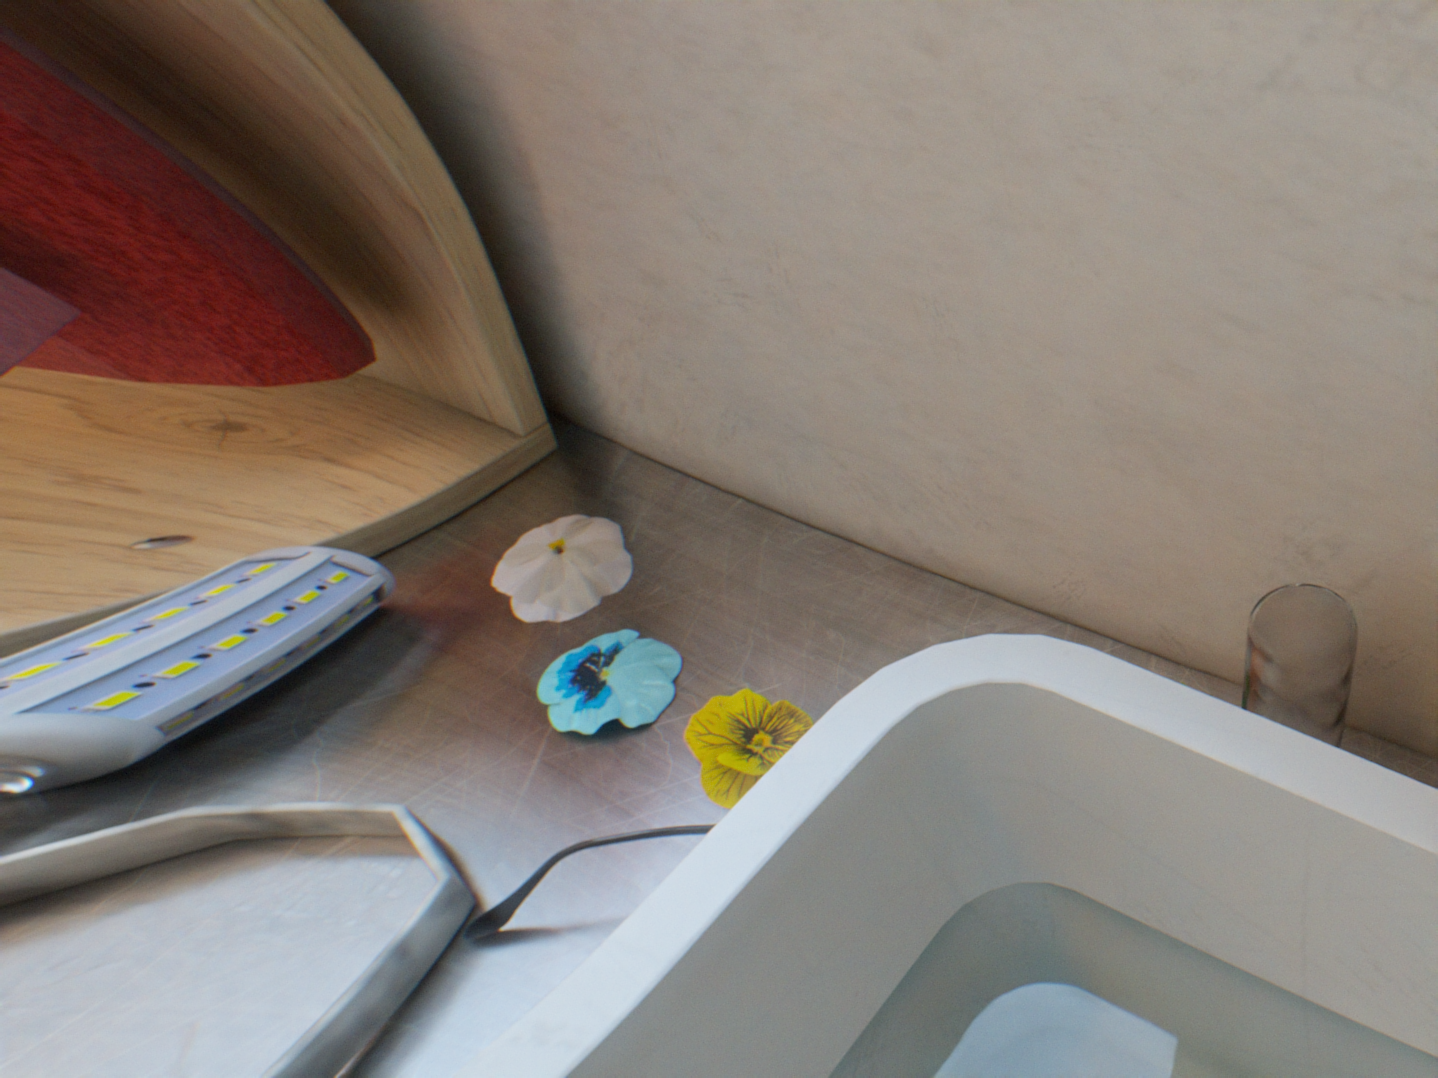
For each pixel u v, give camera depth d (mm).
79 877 351
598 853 360
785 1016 223
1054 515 450
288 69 403
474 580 452
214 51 409
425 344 494
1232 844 257
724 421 498
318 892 344
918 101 357
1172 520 427
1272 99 313
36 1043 324
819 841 224
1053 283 381
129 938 340
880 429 459
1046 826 282
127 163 408
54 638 409
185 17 402
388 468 479
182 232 415
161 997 328
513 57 416
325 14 401
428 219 436
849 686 440
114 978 333
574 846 332
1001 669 256
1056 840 284
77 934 343
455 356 491
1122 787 262
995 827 280
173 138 451
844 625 466
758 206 411
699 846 208
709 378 484
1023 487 447
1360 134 310
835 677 443
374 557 457
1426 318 335
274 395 514
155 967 333
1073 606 480
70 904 349
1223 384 379
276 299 434
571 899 344
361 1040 309
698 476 532
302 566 408
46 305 399
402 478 475
